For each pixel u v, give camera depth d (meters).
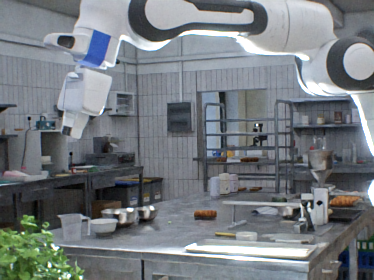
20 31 6.459
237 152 12.728
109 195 7.853
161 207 3.831
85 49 1.066
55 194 7.017
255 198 4.204
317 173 3.840
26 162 6.136
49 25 6.909
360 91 1.212
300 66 1.279
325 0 6.525
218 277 2.344
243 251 2.383
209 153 11.621
